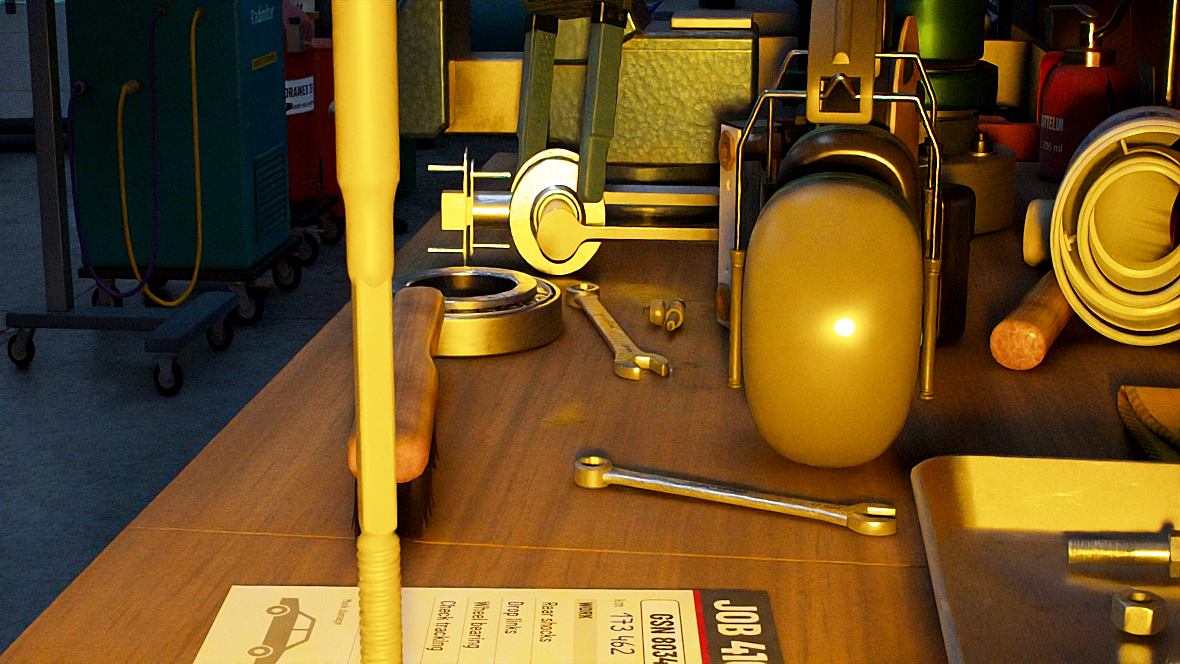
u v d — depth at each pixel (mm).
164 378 4545
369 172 430
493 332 968
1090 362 949
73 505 3781
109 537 3596
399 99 1357
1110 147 1048
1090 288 1015
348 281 5803
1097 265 975
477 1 8592
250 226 5149
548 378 931
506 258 1218
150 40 4933
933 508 652
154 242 5065
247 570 681
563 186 1145
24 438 4237
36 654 610
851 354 746
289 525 727
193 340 4611
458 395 903
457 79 1375
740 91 1318
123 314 4742
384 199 435
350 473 789
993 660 558
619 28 1125
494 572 676
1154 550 614
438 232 1308
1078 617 589
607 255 1223
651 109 1333
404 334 845
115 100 5102
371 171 430
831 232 749
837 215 750
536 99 1191
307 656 603
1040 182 1489
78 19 5060
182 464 4034
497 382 925
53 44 4628
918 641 611
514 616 633
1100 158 1050
